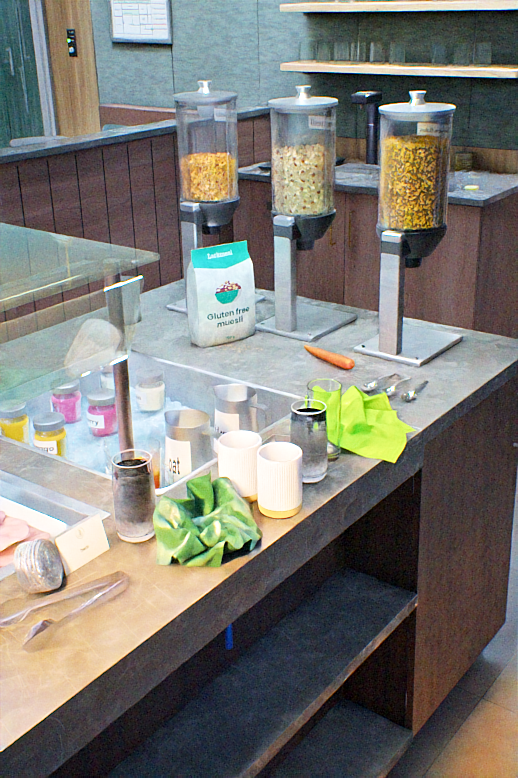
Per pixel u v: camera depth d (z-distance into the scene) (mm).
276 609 2015
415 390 2089
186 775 1658
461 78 4445
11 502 1706
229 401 2020
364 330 2454
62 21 7543
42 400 2214
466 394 2064
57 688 1237
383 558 2146
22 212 3802
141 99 5641
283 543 1564
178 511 1498
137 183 4277
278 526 1581
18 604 1361
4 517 1683
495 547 2473
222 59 5207
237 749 1708
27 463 1812
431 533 2119
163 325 2525
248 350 2340
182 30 5307
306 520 1609
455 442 2120
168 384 2294
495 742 2402
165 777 1655
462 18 4359
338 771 2150
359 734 2249
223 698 1826
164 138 4355
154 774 1662
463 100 4471
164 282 4559
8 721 1187
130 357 2344
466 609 2394
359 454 1814
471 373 2172
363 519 2145
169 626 1359
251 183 4622
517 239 4340
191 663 1802
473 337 2388
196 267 2297
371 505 1840
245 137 4820
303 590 2092
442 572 2217
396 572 2136
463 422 2133
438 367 2210
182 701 1805
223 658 1888
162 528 1481
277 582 1615
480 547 2385
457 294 4146
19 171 3750
